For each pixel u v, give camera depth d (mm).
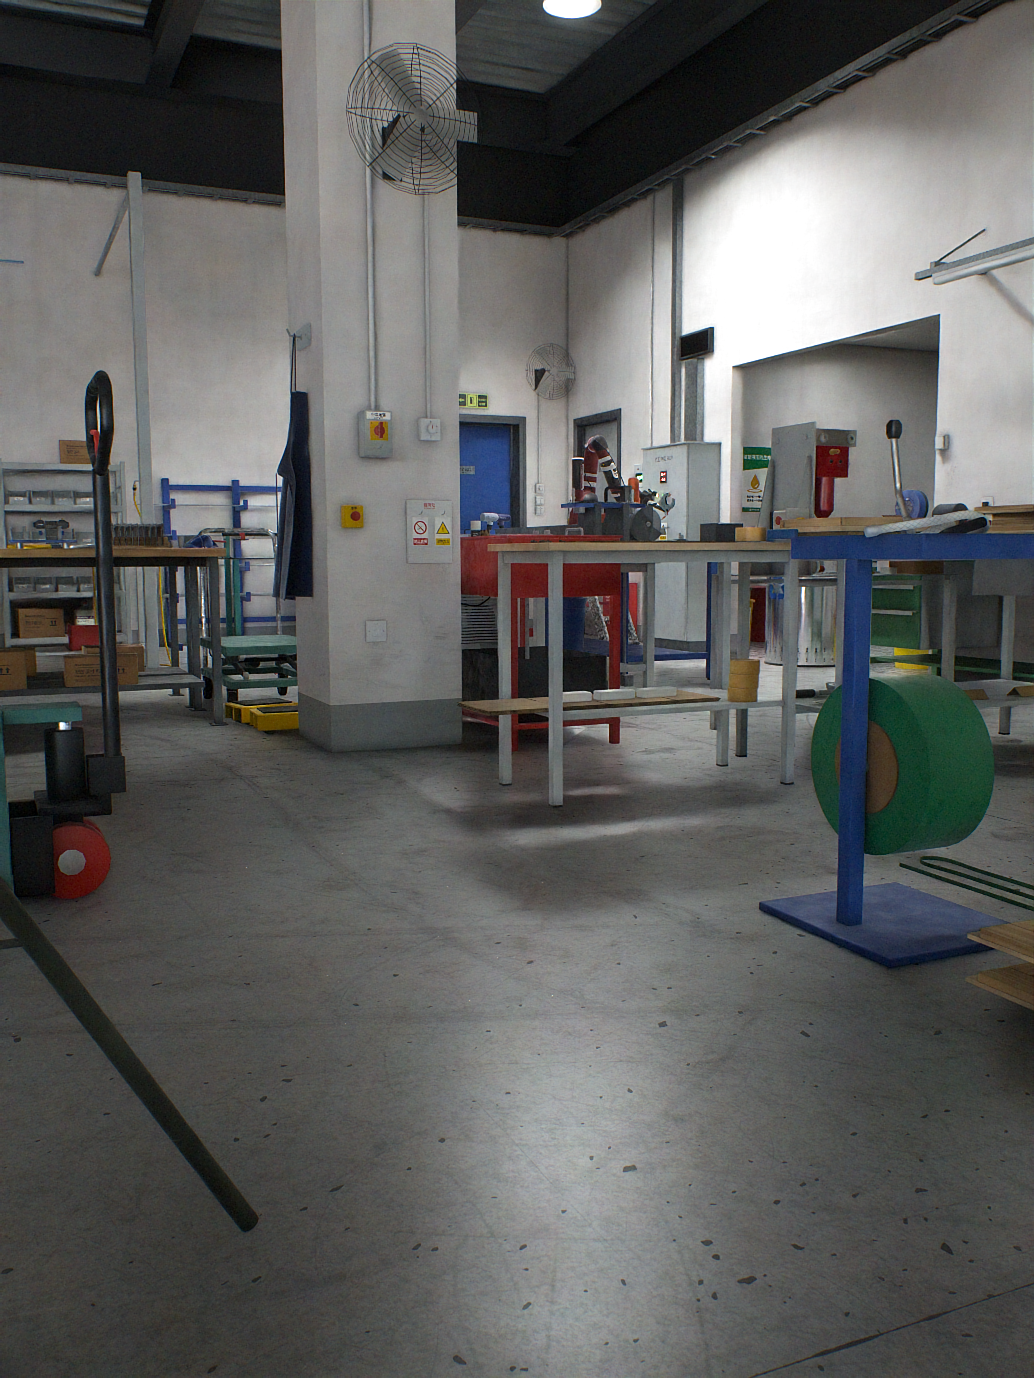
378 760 4818
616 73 10482
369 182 4802
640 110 10733
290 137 5115
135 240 7908
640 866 3165
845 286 8356
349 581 4957
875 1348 1243
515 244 11920
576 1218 1488
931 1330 1271
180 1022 2120
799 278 8811
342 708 4999
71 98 10184
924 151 7612
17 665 5701
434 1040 2036
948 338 7505
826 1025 2093
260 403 11072
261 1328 1279
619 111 11072
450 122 4616
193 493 10912
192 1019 2133
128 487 10681
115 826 3661
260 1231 1463
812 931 2595
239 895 2911
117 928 2657
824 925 2590
